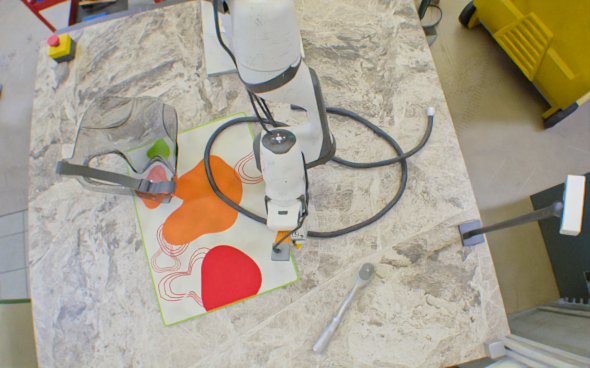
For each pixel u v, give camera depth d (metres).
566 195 0.498
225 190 0.913
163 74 0.992
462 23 1.908
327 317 0.848
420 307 0.857
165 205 0.901
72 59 1.000
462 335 0.843
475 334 0.844
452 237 0.898
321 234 0.878
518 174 1.756
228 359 0.821
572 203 0.491
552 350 0.647
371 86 0.993
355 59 1.012
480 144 1.789
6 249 1.614
